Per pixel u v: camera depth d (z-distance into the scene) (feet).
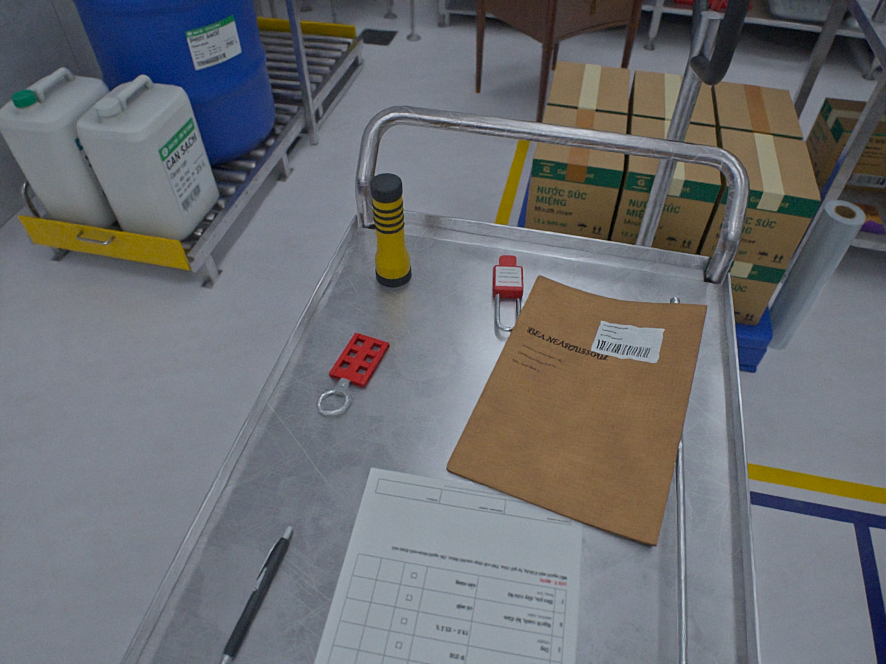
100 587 4.691
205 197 6.760
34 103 5.759
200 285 6.896
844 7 6.497
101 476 5.325
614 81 5.986
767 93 5.882
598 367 2.292
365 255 2.721
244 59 6.917
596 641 1.681
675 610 1.735
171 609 1.729
